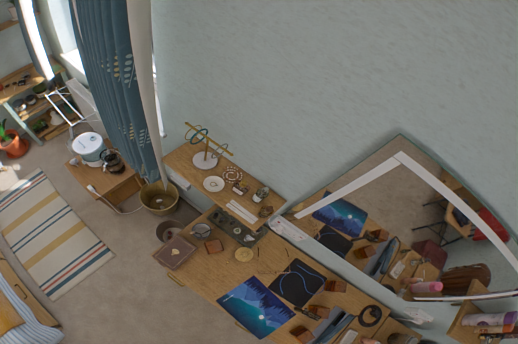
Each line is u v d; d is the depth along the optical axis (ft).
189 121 2.754
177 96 2.499
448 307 1.975
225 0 1.222
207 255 3.217
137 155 2.849
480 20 0.509
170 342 4.064
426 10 0.650
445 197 1.132
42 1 3.034
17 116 4.743
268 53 1.381
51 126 6.131
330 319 2.886
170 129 3.309
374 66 1.029
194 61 1.878
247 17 1.246
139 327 4.141
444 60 0.767
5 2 2.643
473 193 0.983
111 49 1.422
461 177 1.084
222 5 1.267
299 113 1.612
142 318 4.287
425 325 2.774
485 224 1.005
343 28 0.972
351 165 1.645
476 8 0.479
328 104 1.399
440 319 2.299
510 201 0.891
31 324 2.657
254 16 1.214
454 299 1.633
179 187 5.577
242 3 1.179
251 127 2.087
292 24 1.122
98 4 1.113
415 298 2.145
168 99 2.683
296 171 2.141
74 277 4.452
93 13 1.222
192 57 1.853
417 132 1.123
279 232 3.024
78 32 1.611
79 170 4.388
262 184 2.701
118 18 1.134
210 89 2.043
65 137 6.478
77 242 4.945
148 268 5.002
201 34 1.583
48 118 6.265
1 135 4.879
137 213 5.700
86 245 4.961
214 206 3.657
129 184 5.561
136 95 1.830
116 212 5.400
